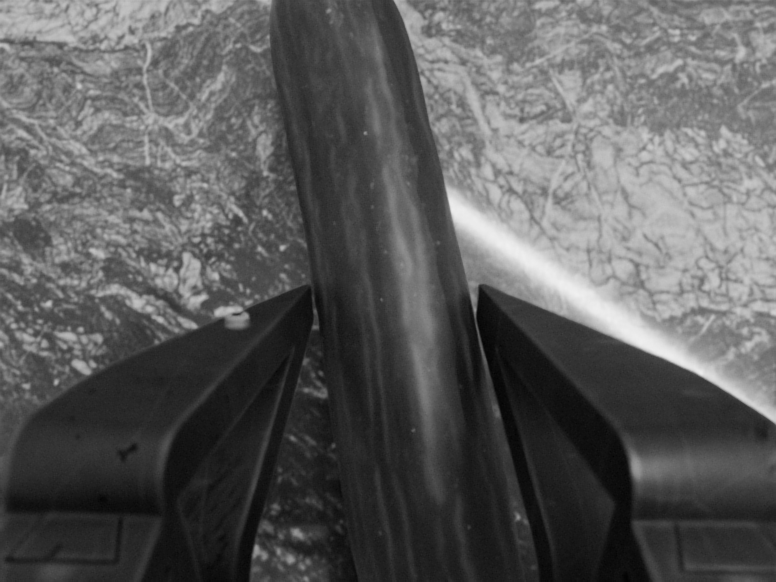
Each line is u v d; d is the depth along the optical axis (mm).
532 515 110
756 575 65
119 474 72
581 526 103
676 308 165
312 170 143
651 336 164
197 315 170
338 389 137
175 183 175
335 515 162
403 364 127
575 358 95
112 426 75
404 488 126
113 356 170
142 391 84
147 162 176
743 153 169
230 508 107
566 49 175
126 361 94
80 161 177
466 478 125
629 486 71
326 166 140
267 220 172
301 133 146
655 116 171
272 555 162
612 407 79
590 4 176
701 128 170
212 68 178
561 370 91
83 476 72
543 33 176
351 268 135
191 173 175
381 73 137
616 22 175
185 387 86
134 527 72
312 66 141
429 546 123
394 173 134
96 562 68
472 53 176
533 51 175
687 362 163
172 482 74
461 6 177
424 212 134
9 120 179
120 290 172
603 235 168
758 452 70
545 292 167
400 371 127
